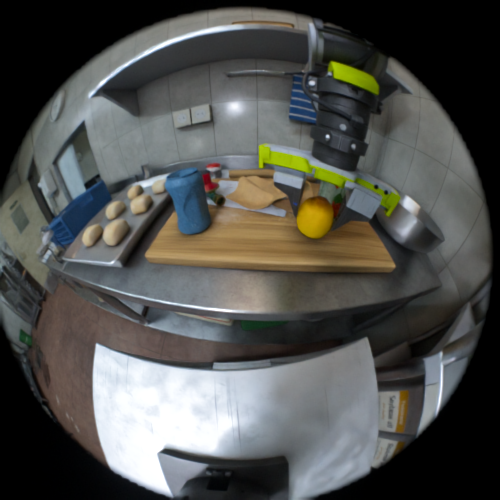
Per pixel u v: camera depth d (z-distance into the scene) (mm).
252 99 356
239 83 292
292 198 181
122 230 292
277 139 499
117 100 171
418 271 193
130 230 325
